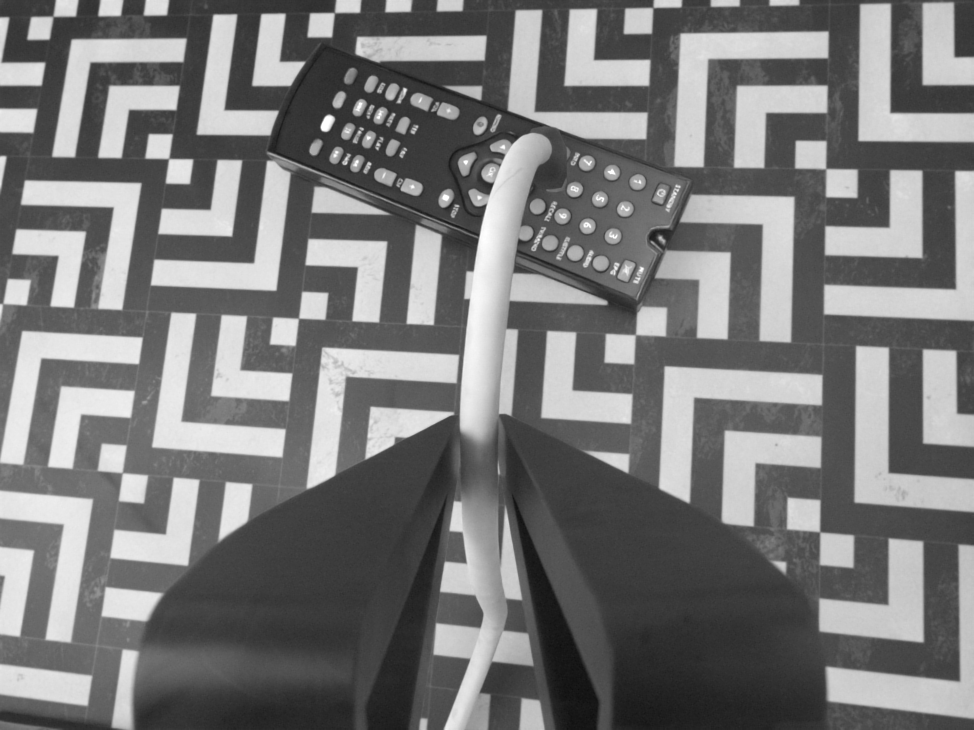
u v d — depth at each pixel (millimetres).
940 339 278
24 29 358
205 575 77
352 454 303
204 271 325
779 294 289
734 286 292
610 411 292
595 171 285
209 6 345
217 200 330
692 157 302
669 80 309
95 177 340
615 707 69
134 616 306
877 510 273
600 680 72
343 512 94
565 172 196
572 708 103
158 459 315
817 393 282
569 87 314
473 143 294
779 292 289
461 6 327
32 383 329
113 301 329
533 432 130
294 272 319
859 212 290
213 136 335
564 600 88
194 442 314
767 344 287
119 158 340
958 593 265
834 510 275
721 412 286
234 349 318
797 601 72
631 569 78
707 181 300
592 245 281
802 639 70
